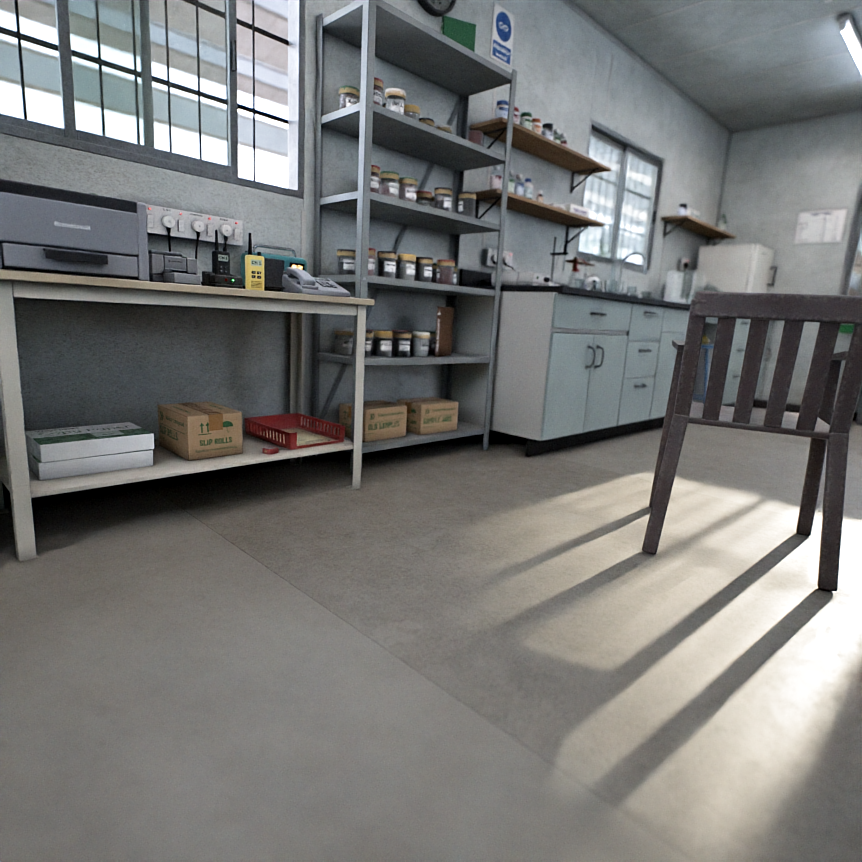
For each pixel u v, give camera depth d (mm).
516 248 3446
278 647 1158
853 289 11326
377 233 2689
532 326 2820
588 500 2253
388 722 962
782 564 1728
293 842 736
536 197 3493
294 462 2554
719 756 928
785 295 1477
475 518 1975
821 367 1500
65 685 1008
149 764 847
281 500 2046
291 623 1249
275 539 1698
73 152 1794
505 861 727
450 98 2857
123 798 787
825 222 4930
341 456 2719
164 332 2087
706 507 2250
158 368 2095
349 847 734
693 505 2266
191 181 2058
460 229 2845
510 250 3409
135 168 1924
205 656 1114
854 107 4676
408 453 2854
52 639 1141
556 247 3739
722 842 772
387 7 2117
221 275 1946
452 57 2466
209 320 2197
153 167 1962
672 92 4466
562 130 3556
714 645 1258
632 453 3148
